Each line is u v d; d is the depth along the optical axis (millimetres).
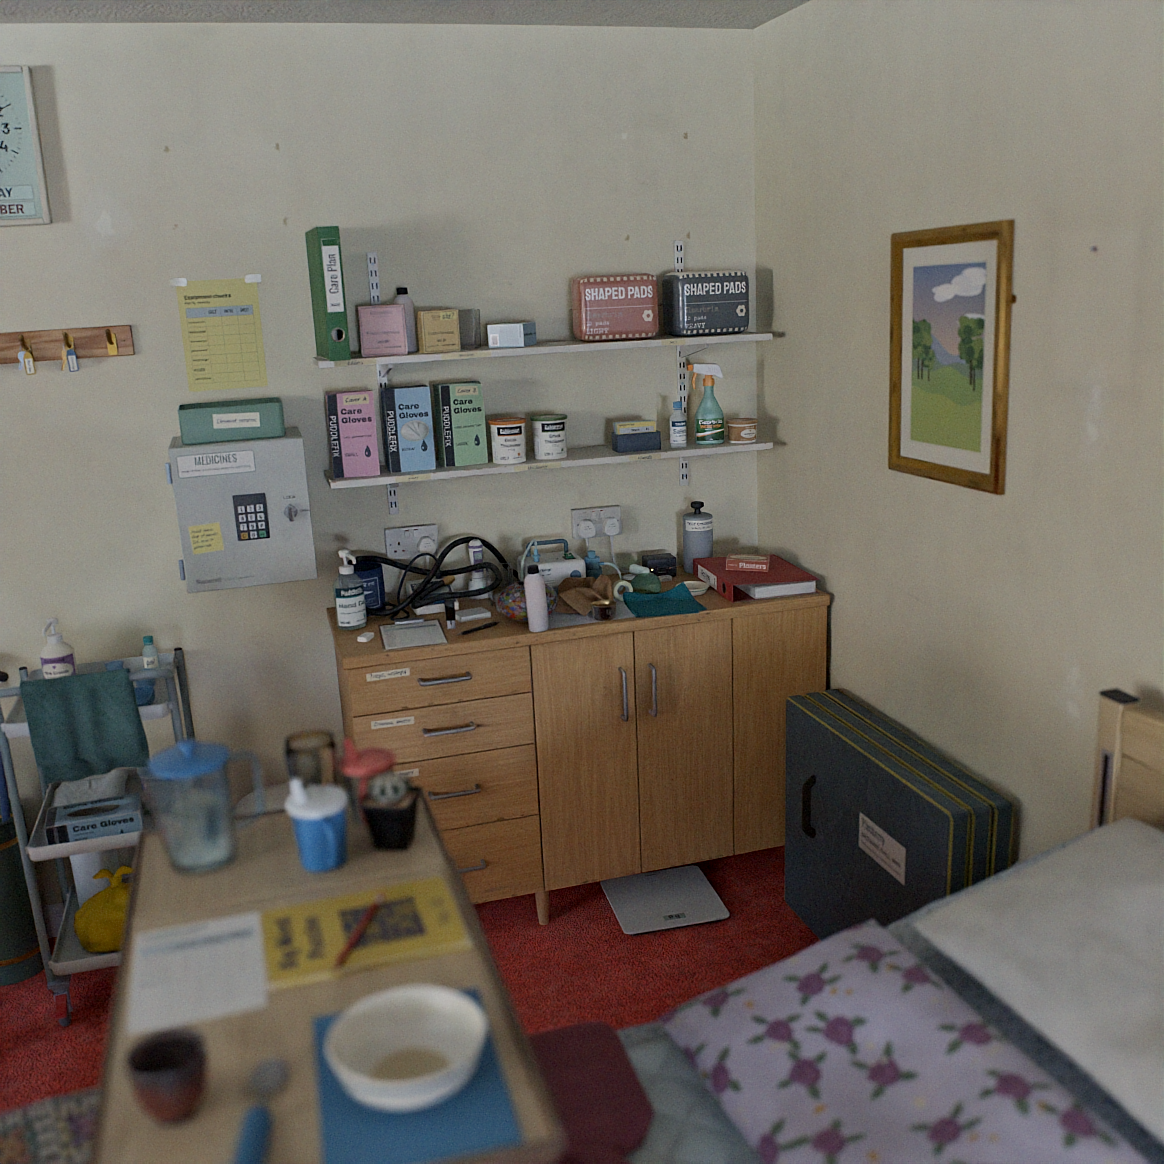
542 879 3036
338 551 3157
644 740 3024
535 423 3063
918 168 2477
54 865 3137
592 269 3172
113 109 2739
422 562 3233
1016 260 2204
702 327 3104
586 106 3060
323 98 2869
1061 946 1523
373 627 2958
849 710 2915
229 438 2802
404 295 2943
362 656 2733
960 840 2344
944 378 2468
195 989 1279
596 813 3035
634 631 2940
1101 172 1959
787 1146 1366
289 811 1516
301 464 2818
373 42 2870
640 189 3156
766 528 3447
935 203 2434
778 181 3106
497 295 3114
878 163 2625
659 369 3297
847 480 2943
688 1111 1535
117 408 2905
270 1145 1039
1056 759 2267
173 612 3068
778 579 3064
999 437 2294
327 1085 1113
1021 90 2127
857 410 2853
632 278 3017
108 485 2943
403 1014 1163
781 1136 1386
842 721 2843
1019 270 2200
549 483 3285
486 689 2861
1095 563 2095
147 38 2723
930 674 2674
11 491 2879
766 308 3271
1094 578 2102
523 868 3012
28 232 2750
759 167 3205
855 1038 1517
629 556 3410
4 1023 2789
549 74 3013
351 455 2922
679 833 3124
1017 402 2255
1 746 2594
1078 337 2066
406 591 3140
